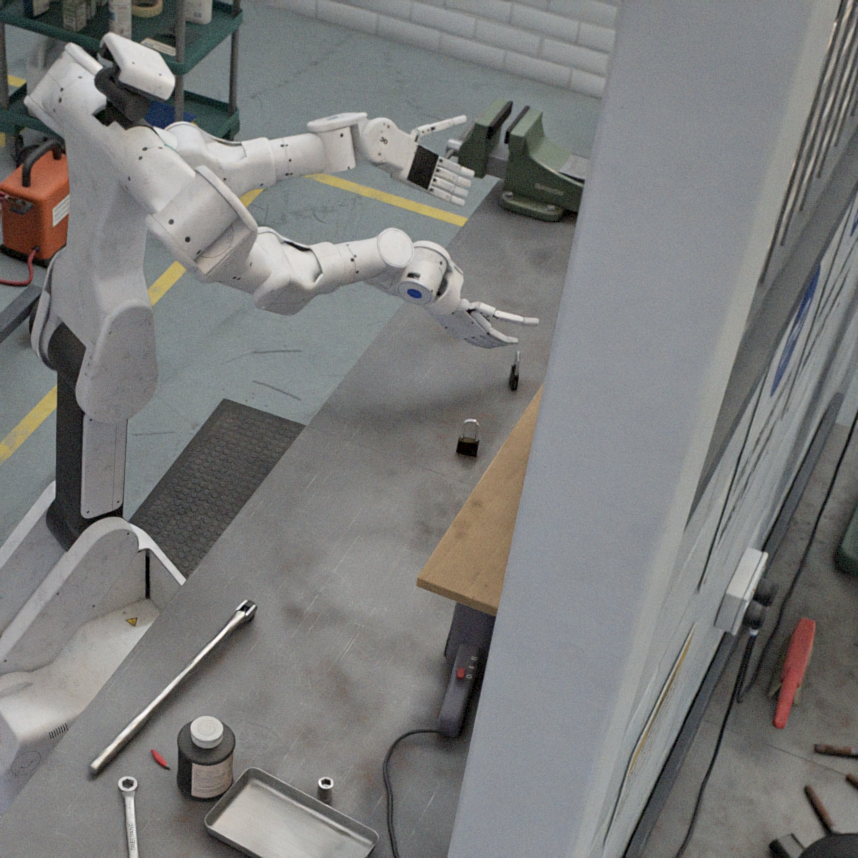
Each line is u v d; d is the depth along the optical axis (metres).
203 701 2.940
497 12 6.085
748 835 2.852
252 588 3.128
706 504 1.871
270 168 3.357
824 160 1.943
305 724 2.913
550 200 3.966
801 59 1.167
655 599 1.593
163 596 3.976
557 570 1.542
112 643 3.733
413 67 6.219
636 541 1.480
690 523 1.788
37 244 5.258
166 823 2.762
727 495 2.081
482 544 2.184
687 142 1.234
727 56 1.182
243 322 5.155
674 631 2.097
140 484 4.651
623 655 1.570
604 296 1.345
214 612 3.083
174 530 4.518
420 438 3.429
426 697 2.965
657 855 2.817
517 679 1.651
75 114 3.051
